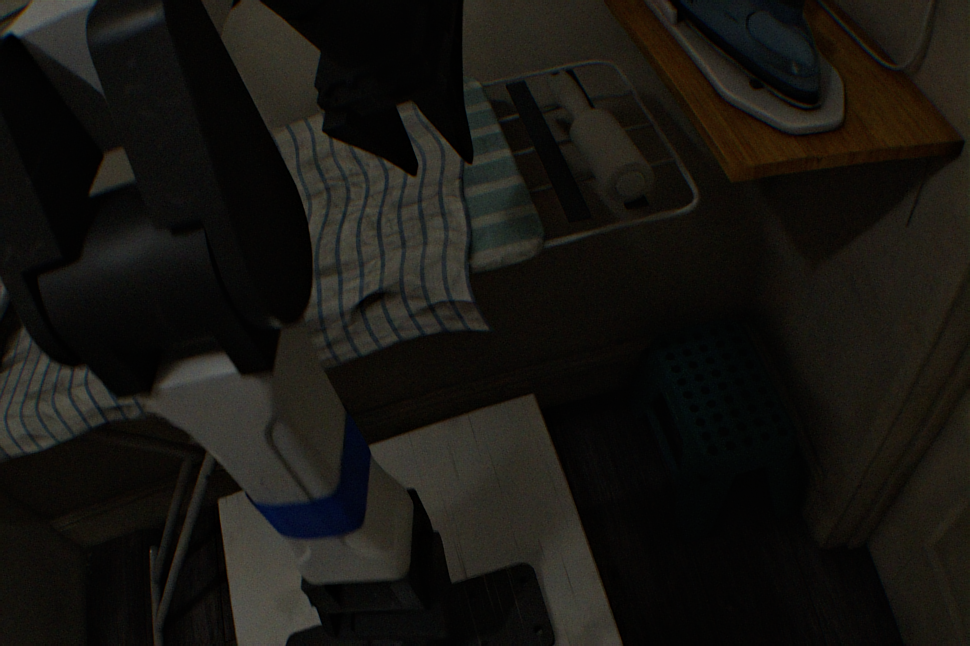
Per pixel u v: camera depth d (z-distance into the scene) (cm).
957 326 75.3
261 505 36.3
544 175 103.5
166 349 27.8
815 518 135.7
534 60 84.0
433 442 63.7
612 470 153.5
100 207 21.8
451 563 60.3
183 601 166.6
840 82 61.0
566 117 93.6
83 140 21.5
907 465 106.7
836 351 108.1
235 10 70.4
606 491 152.5
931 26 54.0
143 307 22.7
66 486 154.5
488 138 74.3
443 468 62.8
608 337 143.5
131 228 21.3
